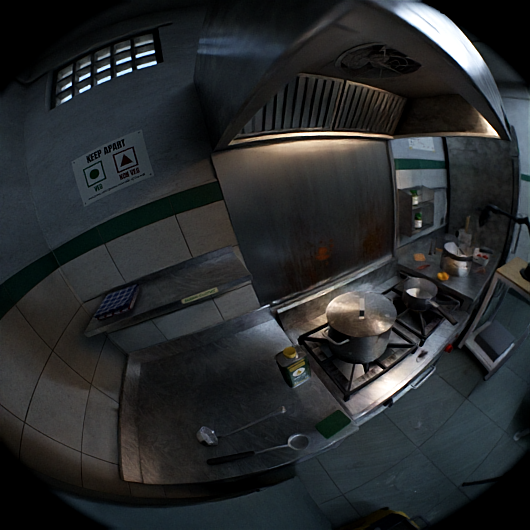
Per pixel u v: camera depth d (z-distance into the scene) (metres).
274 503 0.207
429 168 1.019
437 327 0.664
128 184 0.544
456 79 0.075
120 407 0.478
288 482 0.429
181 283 0.618
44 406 0.182
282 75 0.153
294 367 0.551
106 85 0.310
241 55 0.150
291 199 0.780
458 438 0.474
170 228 0.665
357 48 0.206
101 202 0.529
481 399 0.616
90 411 0.342
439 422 0.676
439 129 0.506
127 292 0.593
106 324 0.470
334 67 0.334
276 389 0.617
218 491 0.505
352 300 0.708
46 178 0.377
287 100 0.469
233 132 0.409
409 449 0.606
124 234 0.607
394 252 1.146
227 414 0.544
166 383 0.695
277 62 0.119
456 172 1.018
